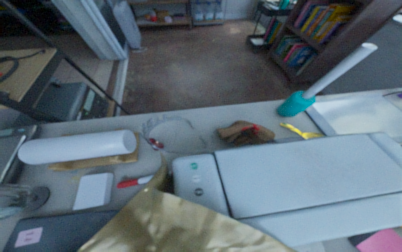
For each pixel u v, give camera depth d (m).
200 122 0.424
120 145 0.289
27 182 0.324
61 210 0.293
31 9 1.910
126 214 0.261
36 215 0.287
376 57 1.062
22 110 0.368
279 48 1.656
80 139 0.289
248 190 0.200
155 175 0.314
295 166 0.221
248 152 0.234
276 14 1.495
